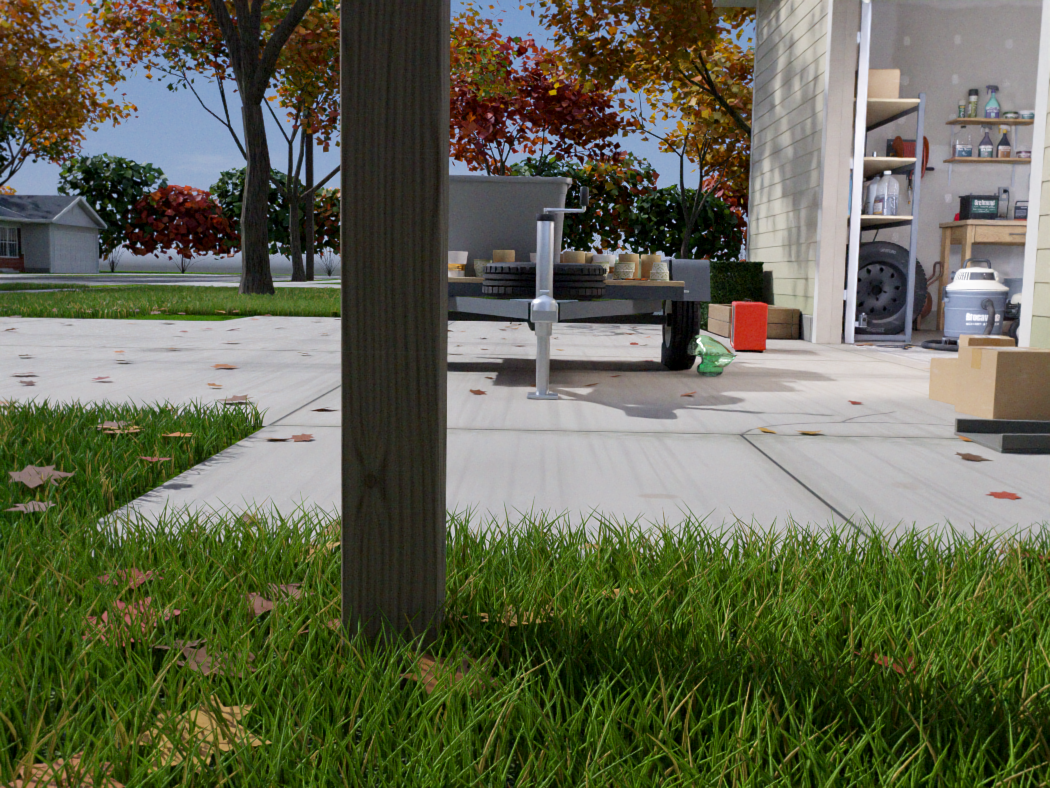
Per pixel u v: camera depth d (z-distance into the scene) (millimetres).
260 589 1146
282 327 7043
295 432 2567
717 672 898
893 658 918
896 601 1165
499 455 2294
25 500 1571
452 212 3959
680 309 4297
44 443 2069
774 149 7732
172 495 1833
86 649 918
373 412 957
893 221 6998
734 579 1182
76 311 8246
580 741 834
